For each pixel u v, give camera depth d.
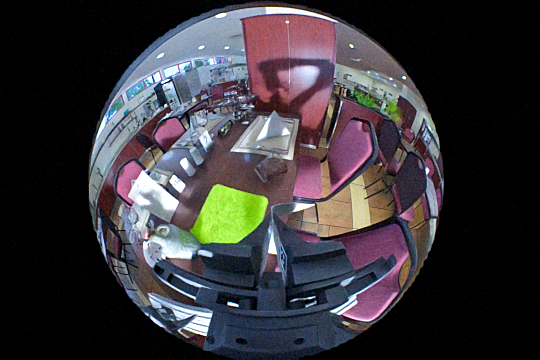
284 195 0.384
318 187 0.707
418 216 0.619
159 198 0.300
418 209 0.687
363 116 0.914
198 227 0.328
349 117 1.025
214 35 1.074
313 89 0.946
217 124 0.751
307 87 0.951
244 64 2.820
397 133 0.494
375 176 1.250
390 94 2.959
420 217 0.577
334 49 0.435
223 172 0.462
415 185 0.303
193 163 0.517
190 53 1.746
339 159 0.599
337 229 0.941
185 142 0.635
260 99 1.243
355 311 0.098
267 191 0.397
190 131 0.759
